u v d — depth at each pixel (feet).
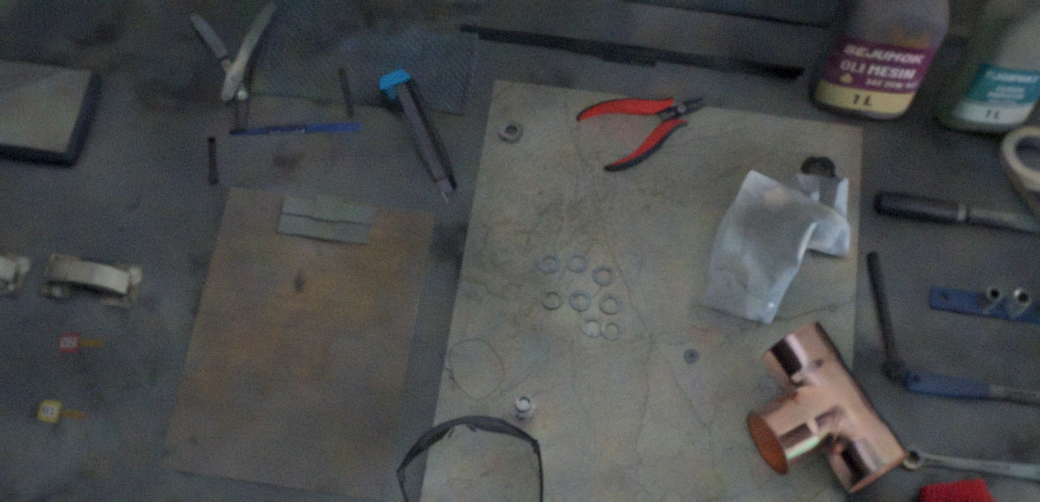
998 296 4.263
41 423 4.219
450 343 4.313
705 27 4.793
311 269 4.413
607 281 4.385
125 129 4.641
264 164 4.581
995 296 4.297
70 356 4.309
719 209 4.497
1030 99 4.374
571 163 4.568
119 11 4.833
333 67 4.726
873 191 4.530
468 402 4.235
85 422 4.214
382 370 4.274
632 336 4.320
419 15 4.813
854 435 3.955
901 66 4.299
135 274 4.407
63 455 4.178
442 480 4.136
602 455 4.165
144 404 4.243
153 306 4.376
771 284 4.263
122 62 4.751
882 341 4.316
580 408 4.225
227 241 4.455
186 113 4.664
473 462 4.158
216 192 4.540
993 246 4.448
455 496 4.116
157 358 4.305
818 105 4.629
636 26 4.795
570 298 4.362
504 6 4.832
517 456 4.165
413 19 4.802
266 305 4.364
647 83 4.700
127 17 4.828
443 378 4.267
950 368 4.278
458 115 4.650
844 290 4.380
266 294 4.379
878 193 4.455
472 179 4.553
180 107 4.674
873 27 4.128
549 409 4.225
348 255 4.433
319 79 4.710
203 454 4.167
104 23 4.819
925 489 4.046
